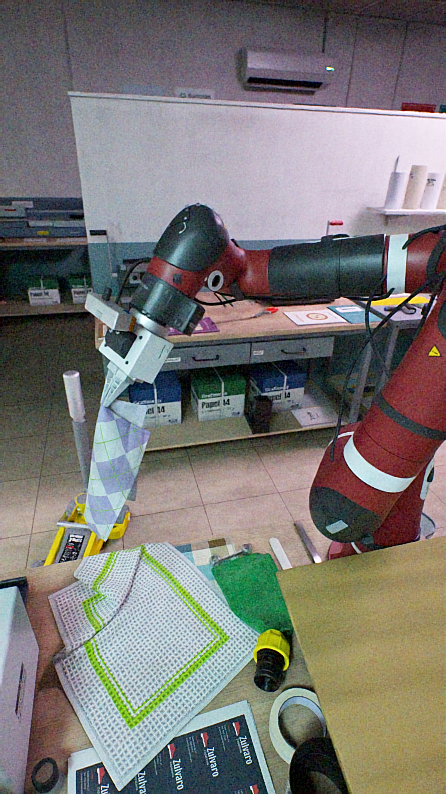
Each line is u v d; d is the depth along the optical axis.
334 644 0.622
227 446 2.840
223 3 4.187
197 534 2.182
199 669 0.781
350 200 2.766
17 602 0.687
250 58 4.295
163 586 0.924
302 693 0.732
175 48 4.267
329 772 0.644
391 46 4.741
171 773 0.649
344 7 4.280
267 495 2.445
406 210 2.670
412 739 0.549
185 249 0.600
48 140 4.378
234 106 2.339
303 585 0.681
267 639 0.774
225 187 2.534
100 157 2.299
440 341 0.496
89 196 2.378
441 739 0.551
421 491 0.821
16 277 4.944
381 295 0.666
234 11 4.239
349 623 0.645
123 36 4.120
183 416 2.813
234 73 4.496
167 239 0.608
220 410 2.760
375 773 0.521
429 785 0.517
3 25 3.871
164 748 0.676
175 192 2.479
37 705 0.727
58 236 4.308
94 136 2.246
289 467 2.668
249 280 0.726
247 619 0.850
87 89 4.252
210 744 0.682
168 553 1.003
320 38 4.535
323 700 0.571
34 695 0.740
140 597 0.885
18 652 0.663
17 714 0.624
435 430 0.536
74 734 0.692
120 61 4.208
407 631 0.644
